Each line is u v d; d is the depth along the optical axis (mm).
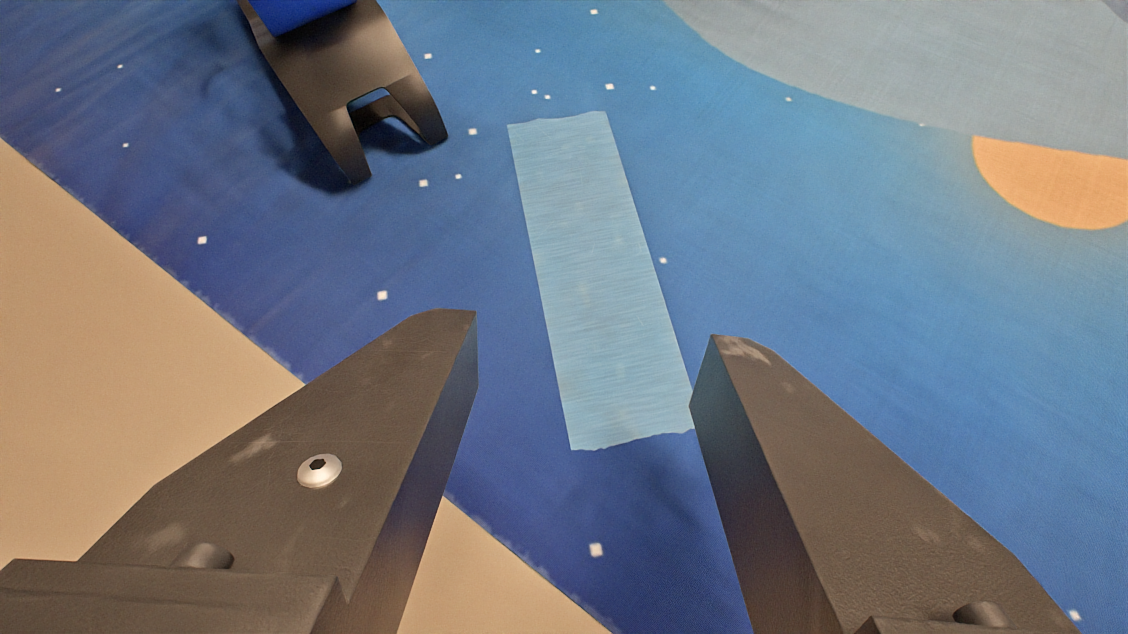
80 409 167
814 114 209
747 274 180
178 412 165
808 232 186
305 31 173
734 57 225
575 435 157
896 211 189
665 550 144
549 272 182
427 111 191
